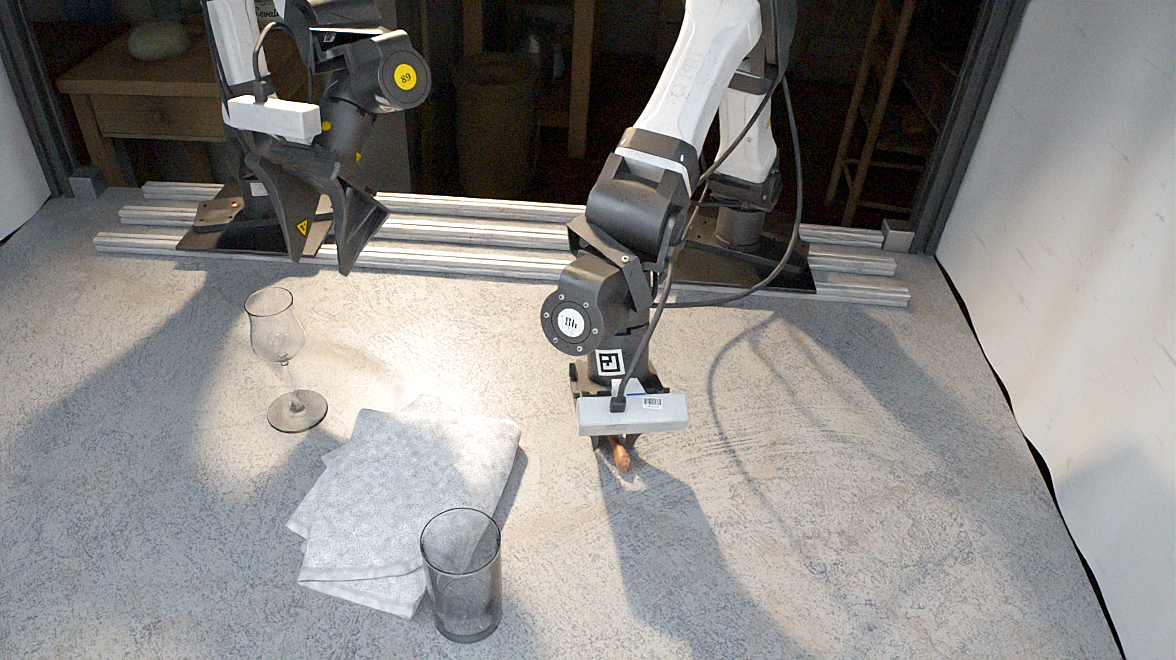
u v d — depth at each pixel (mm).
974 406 888
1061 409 798
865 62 2679
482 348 917
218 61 873
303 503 713
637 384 664
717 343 949
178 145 2469
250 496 734
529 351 918
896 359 946
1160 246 654
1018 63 916
